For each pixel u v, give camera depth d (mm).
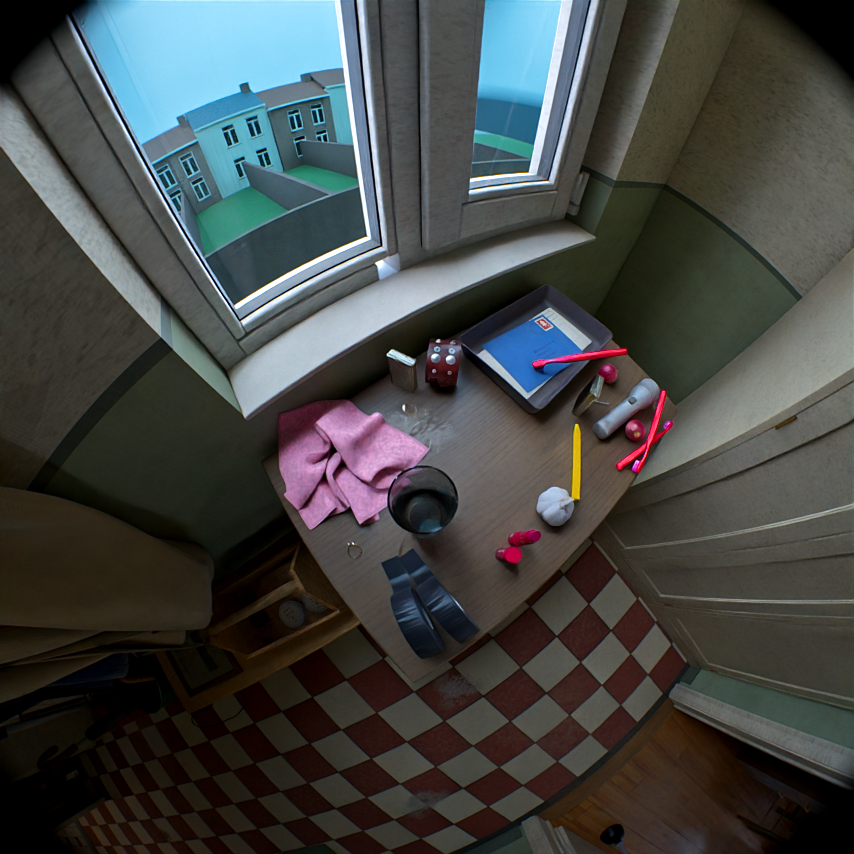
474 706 829
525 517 367
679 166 405
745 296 486
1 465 82
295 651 563
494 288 483
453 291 407
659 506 677
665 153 353
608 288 932
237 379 346
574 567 1063
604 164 366
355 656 921
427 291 405
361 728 775
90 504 203
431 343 407
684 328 758
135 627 187
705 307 638
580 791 560
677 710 686
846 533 160
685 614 724
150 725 588
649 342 936
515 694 845
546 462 397
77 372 127
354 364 416
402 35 108
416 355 506
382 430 411
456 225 388
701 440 515
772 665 340
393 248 388
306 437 409
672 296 730
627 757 615
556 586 1034
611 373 425
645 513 748
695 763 488
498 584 333
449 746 742
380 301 397
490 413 427
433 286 410
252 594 595
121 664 242
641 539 822
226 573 669
